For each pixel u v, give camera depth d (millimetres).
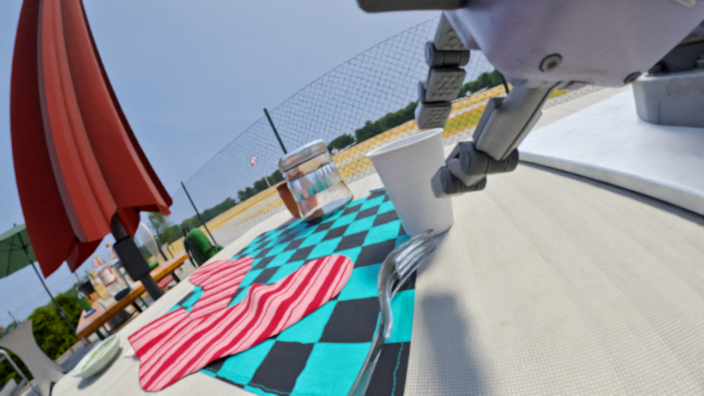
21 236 1532
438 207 171
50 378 1050
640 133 105
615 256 68
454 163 83
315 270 217
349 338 117
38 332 1924
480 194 209
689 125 63
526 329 71
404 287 140
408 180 163
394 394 74
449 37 70
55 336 2248
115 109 519
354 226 294
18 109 240
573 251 89
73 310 2904
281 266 273
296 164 372
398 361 89
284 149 2665
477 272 119
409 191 168
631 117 134
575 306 65
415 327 105
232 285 275
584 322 56
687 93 56
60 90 322
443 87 96
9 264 1373
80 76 389
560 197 133
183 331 191
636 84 110
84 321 610
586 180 129
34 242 269
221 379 114
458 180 90
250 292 207
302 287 195
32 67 263
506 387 55
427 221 175
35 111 292
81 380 139
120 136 492
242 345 142
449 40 72
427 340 94
